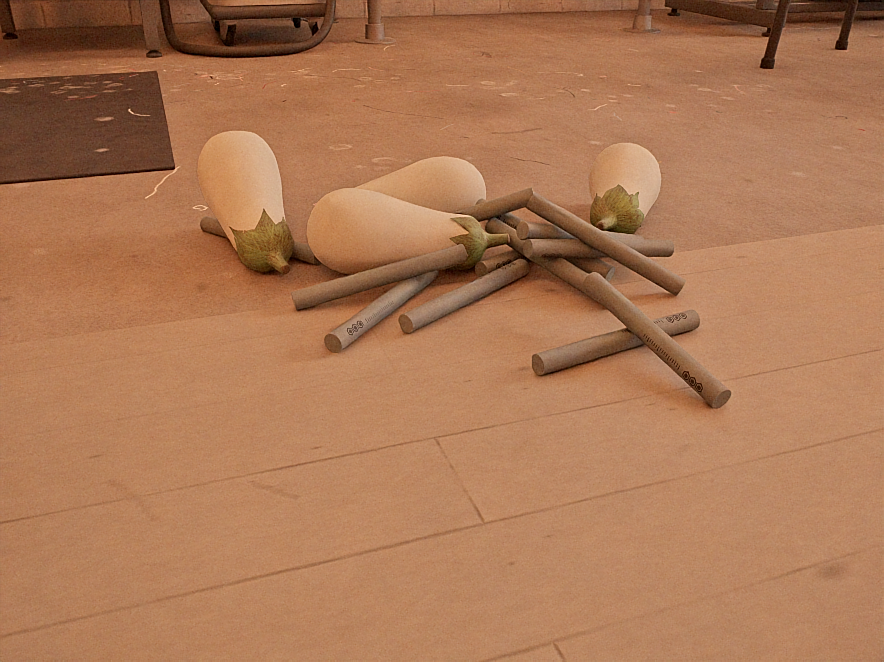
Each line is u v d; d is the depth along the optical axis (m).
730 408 0.535
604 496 0.454
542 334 0.623
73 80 1.447
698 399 0.544
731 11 2.189
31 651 0.355
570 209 0.879
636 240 0.721
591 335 0.623
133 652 0.355
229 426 0.509
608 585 0.394
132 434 0.500
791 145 1.129
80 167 0.978
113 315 0.643
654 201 0.832
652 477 0.469
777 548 0.418
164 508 0.440
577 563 0.407
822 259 0.763
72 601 0.381
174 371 0.568
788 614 0.379
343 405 0.532
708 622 0.374
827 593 0.391
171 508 0.440
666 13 2.502
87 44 1.839
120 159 1.010
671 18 2.392
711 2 2.260
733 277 0.723
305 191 0.922
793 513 0.442
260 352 0.593
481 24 2.213
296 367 0.575
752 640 0.365
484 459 0.482
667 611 0.380
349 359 0.586
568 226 0.686
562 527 0.431
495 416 0.523
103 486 0.456
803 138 1.164
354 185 0.944
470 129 1.183
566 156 1.063
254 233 0.687
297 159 1.036
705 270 0.737
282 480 0.463
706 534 0.427
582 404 0.537
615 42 1.955
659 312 0.659
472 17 2.346
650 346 0.573
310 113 1.261
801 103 1.374
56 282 0.697
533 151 1.083
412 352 0.596
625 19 2.354
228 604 0.380
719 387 0.527
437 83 1.482
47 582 0.391
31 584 0.390
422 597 0.386
